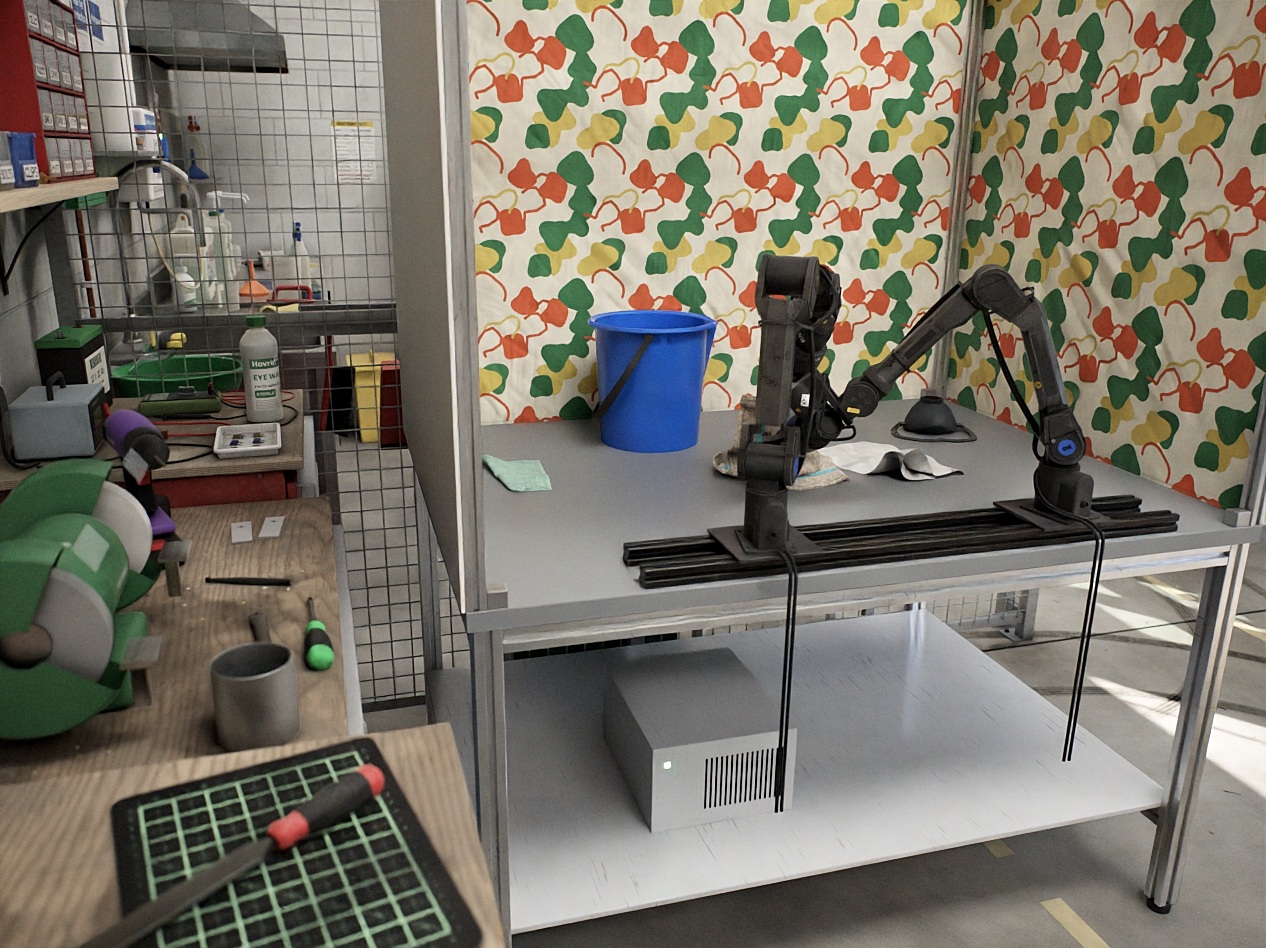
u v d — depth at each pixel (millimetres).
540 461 2107
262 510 1712
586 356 2404
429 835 824
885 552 1597
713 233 2404
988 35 2402
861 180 2469
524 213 2269
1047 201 2250
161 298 3743
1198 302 1880
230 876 753
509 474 1981
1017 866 2160
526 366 2371
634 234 2352
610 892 1732
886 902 2051
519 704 2320
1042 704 2343
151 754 1019
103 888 761
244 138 5008
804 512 1822
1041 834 2263
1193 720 1898
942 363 2646
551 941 1940
